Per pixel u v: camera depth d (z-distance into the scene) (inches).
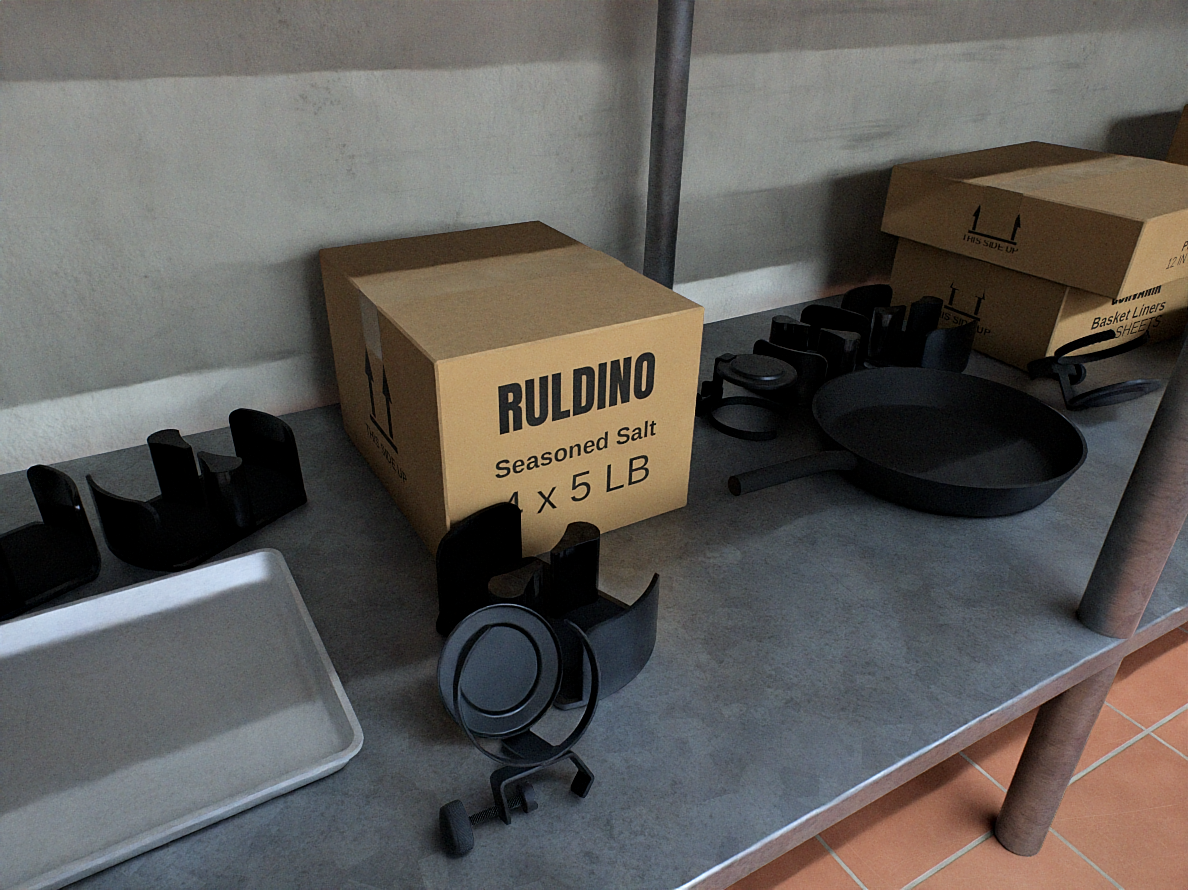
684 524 31.08
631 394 28.18
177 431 30.79
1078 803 33.63
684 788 21.27
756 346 39.66
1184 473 23.44
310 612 26.61
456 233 34.86
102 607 25.66
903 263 48.13
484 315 27.10
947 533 30.94
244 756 21.83
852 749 22.43
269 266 36.71
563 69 39.50
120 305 34.49
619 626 22.79
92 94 31.05
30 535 29.40
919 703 23.87
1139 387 36.79
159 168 33.08
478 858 19.55
